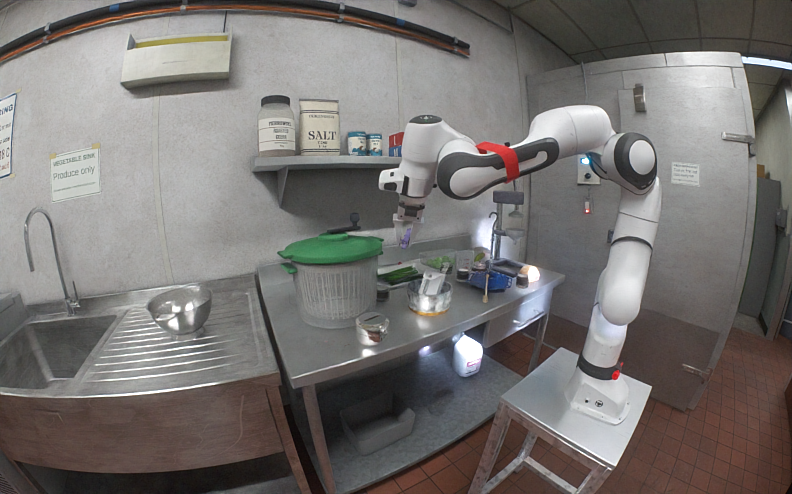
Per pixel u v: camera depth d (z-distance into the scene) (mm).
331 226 1352
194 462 546
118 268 897
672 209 1040
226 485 784
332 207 1337
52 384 605
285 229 1248
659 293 1147
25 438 232
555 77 1659
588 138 441
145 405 469
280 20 1026
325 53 1166
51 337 652
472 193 511
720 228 748
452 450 1197
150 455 478
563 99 1655
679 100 842
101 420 406
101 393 414
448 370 1607
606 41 1692
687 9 662
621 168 403
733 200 647
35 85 489
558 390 643
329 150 1077
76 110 666
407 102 1424
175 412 515
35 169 597
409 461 975
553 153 452
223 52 883
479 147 532
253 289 1177
